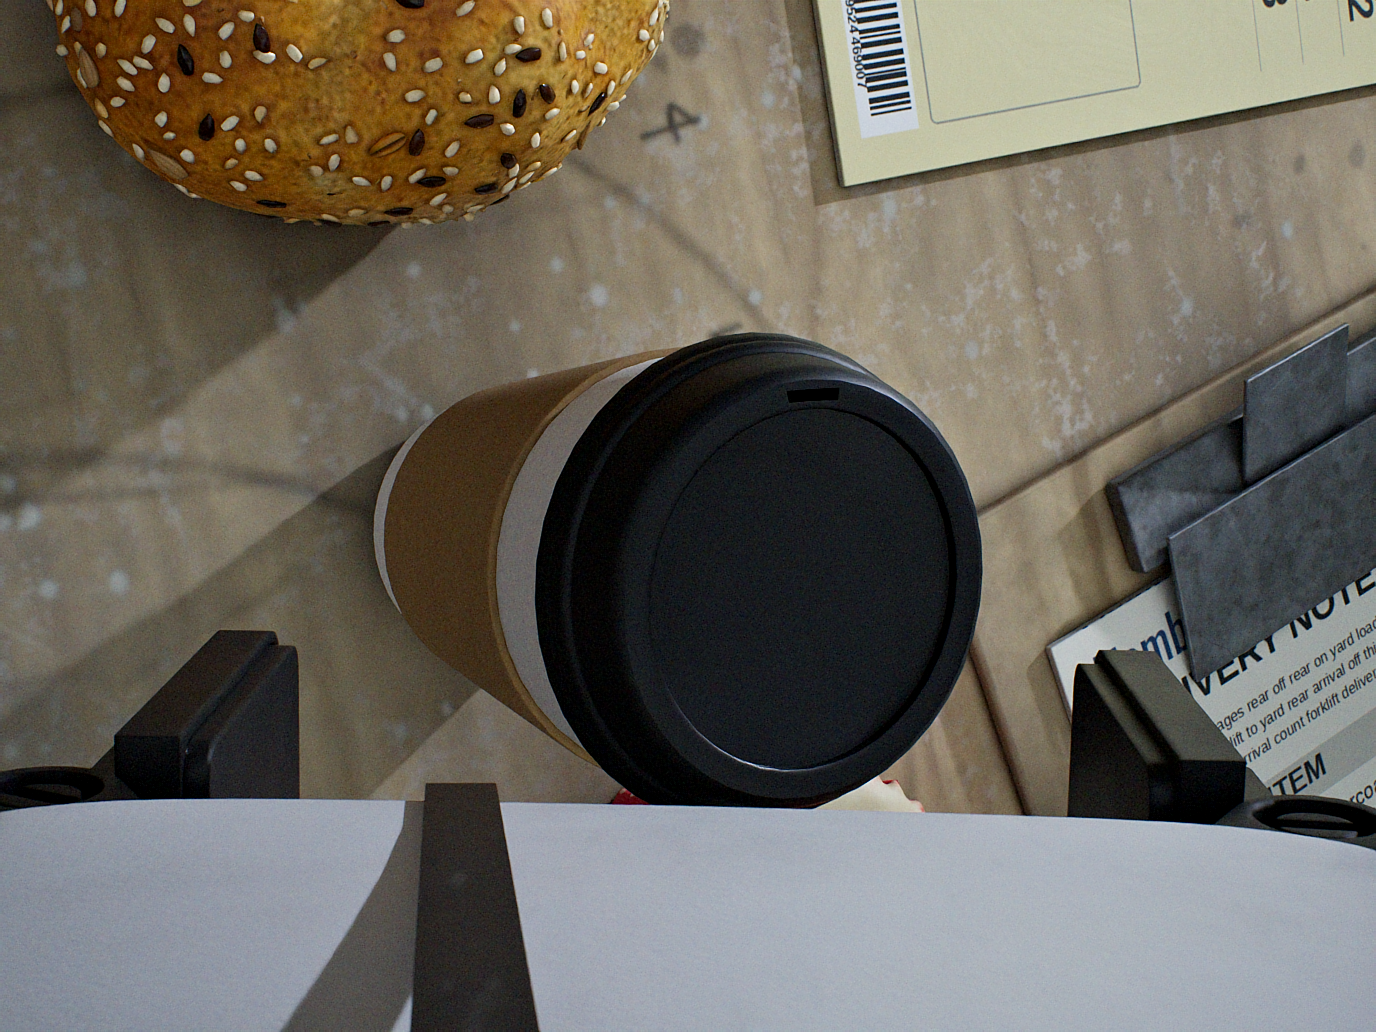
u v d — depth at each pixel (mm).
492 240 385
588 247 394
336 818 136
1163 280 457
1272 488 458
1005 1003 101
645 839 129
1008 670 440
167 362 359
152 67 319
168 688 186
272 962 105
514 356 388
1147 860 129
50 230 349
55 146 348
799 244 415
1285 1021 103
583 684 288
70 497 353
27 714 352
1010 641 439
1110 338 452
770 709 295
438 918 100
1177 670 458
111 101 327
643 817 137
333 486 374
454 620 328
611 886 117
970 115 429
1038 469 445
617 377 309
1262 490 457
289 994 100
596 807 141
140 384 357
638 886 117
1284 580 466
